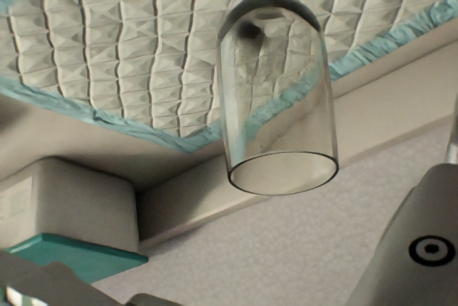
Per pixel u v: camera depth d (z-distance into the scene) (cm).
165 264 69.0
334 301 54.6
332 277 55.2
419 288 13.3
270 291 59.1
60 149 62.4
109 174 67.0
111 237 64.2
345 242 55.2
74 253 62.3
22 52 48.8
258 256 61.0
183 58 50.7
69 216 61.7
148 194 70.8
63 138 60.6
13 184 64.8
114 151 63.4
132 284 71.7
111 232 64.4
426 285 13.3
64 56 49.5
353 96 56.1
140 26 47.0
